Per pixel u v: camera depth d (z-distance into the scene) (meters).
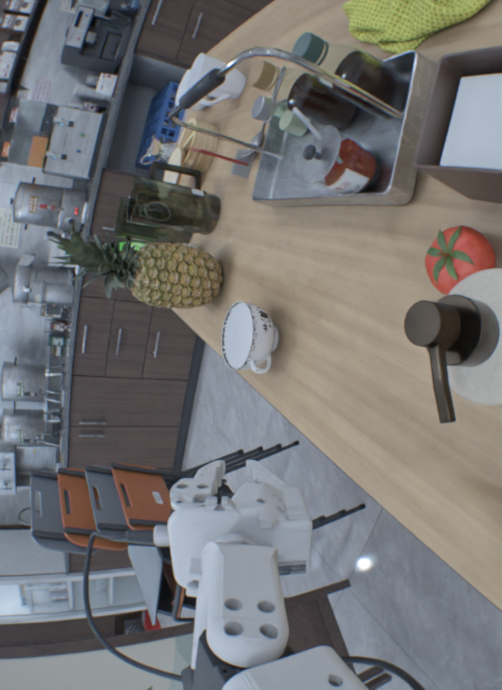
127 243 0.652
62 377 2.686
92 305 2.220
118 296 2.280
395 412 0.383
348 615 1.408
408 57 0.343
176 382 2.667
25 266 2.180
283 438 1.884
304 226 0.533
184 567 0.171
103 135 1.937
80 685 0.824
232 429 2.333
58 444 2.602
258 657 0.093
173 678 0.134
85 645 0.904
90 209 2.004
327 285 0.485
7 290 2.440
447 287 0.298
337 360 0.461
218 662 0.097
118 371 2.439
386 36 0.373
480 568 0.285
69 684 0.812
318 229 0.507
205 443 2.658
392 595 1.244
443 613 1.064
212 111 0.895
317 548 1.609
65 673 0.828
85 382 2.354
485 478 0.295
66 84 2.138
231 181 0.752
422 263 0.365
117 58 1.888
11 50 1.791
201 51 1.960
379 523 1.339
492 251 0.284
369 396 0.414
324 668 0.088
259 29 0.718
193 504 0.178
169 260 0.665
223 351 0.586
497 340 0.160
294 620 1.239
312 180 0.404
